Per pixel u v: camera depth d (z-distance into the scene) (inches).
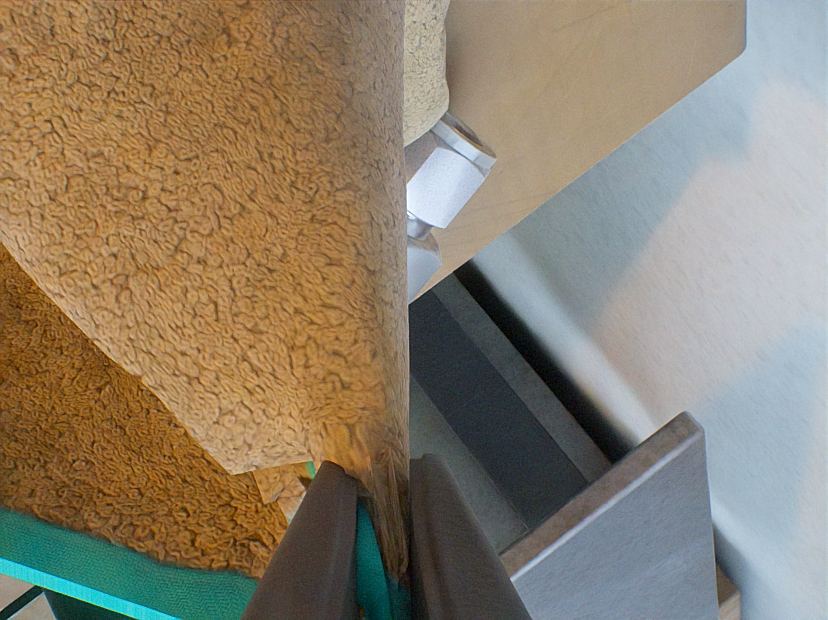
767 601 37.74
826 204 14.34
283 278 3.78
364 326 3.79
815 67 12.37
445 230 10.71
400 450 3.78
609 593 16.34
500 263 40.61
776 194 15.49
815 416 20.35
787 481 25.11
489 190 10.65
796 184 14.73
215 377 3.77
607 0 9.60
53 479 4.36
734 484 30.22
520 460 41.37
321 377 3.72
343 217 3.88
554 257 31.49
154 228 3.78
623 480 13.27
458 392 43.16
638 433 38.43
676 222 20.08
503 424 42.14
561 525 13.23
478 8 8.72
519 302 42.74
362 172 3.97
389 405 3.79
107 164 3.77
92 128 3.78
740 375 22.87
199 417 3.80
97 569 4.04
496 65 9.36
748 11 12.86
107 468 4.42
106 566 4.05
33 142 3.77
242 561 4.11
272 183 3.83
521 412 42.16
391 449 3.75
